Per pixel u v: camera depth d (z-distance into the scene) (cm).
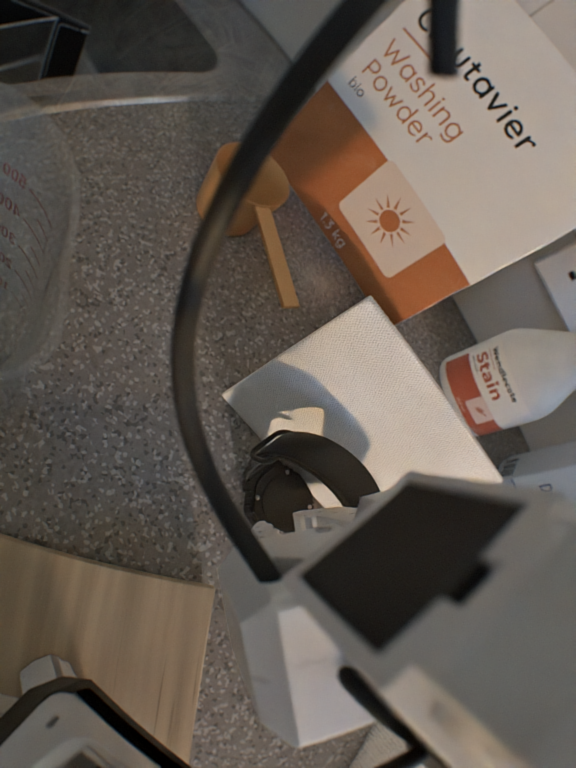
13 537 15.4
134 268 23.6
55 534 17.1
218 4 38.3
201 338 25.0
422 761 6.1
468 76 21.5
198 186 28.3
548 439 43.5
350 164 29.8
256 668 6.9
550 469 33.9
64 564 15.8
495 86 20.9
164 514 20.5
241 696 19.4
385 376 17.9
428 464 19.7
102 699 9.4
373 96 25.9
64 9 41.4
